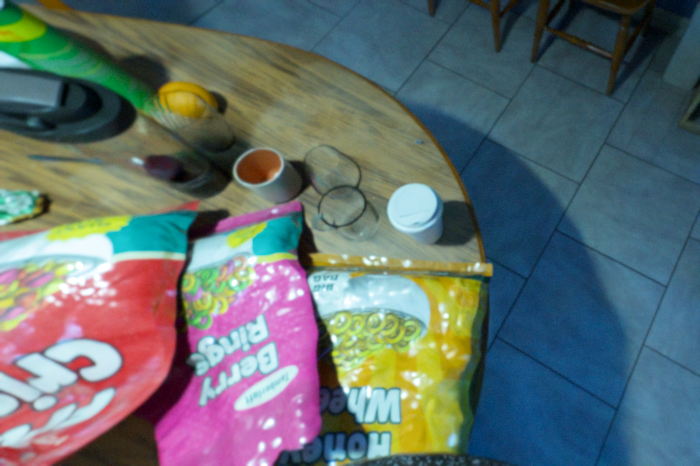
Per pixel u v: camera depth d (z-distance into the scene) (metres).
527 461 1.328
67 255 0.641
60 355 0.640
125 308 0.636
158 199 0.833
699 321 1.502
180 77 0.942
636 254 1.595
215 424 0.592
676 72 1.851
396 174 0.862
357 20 2.038
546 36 2.020
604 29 2.041
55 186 0.840
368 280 0.688
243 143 0.884
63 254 0.641
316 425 0.530
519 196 1.686
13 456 0.591
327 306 0.663
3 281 0.642
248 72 0.955
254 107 0.919
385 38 1.999
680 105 1.870
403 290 0.678
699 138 1.804
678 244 1.614
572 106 1.864
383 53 1.963
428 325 0.673
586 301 1.522
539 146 1.781
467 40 2.004
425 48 1.980
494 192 1.692
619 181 1.719
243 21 2.011
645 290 1.541
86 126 0.641
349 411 0.598
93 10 1.975
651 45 2.004
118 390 0.673
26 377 0.653
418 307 0.674
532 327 1.483
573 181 1.718
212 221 0.817
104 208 0.825
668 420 1.378
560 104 1.867
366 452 0.602
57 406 0.680
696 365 1.444
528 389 1.406
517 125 1.821
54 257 0.640
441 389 0.625
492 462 0.407
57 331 0.628
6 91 0.624
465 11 2.075
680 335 1.482
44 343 0.631
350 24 2.027
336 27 2.017
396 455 0.410
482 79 1.916
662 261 1.586
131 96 0.859
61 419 0.668
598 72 1.940
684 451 1.347
